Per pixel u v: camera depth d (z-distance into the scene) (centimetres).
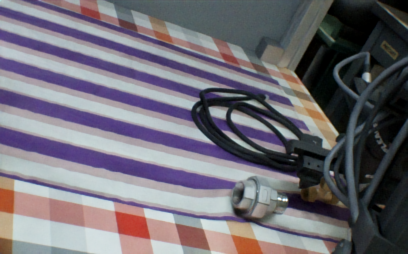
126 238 61.1
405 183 44.4
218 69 110.0
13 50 83.4
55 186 63.0
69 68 85.9
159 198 69.0
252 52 126.4
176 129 84.4
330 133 107.5
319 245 75.3
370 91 48.3
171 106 89.6
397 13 214.8
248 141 89.5
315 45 381.6
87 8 107.9
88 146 71.7
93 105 80.2
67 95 79.5
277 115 103.1
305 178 75.4
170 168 75.3
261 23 124.4
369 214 45.8
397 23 205.7
